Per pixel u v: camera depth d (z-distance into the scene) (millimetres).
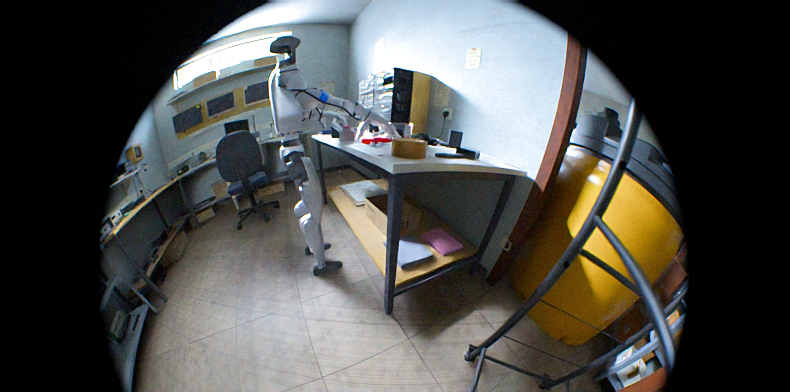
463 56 545
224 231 1464
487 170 521
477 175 582
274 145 2000
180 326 681
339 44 1253
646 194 207
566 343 788
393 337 861
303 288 1031
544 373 645
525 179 688
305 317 898
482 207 1003
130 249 550
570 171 555
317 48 1185
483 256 1130
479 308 999
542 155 553
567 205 615
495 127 688
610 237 151
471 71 582
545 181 591
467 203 1098
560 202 664
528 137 568
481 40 393
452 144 712
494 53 408
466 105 752
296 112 505
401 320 930
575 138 472
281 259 1197
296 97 379
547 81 322
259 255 1216
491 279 1109
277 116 473
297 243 1333
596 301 551
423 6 384
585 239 231
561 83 278
